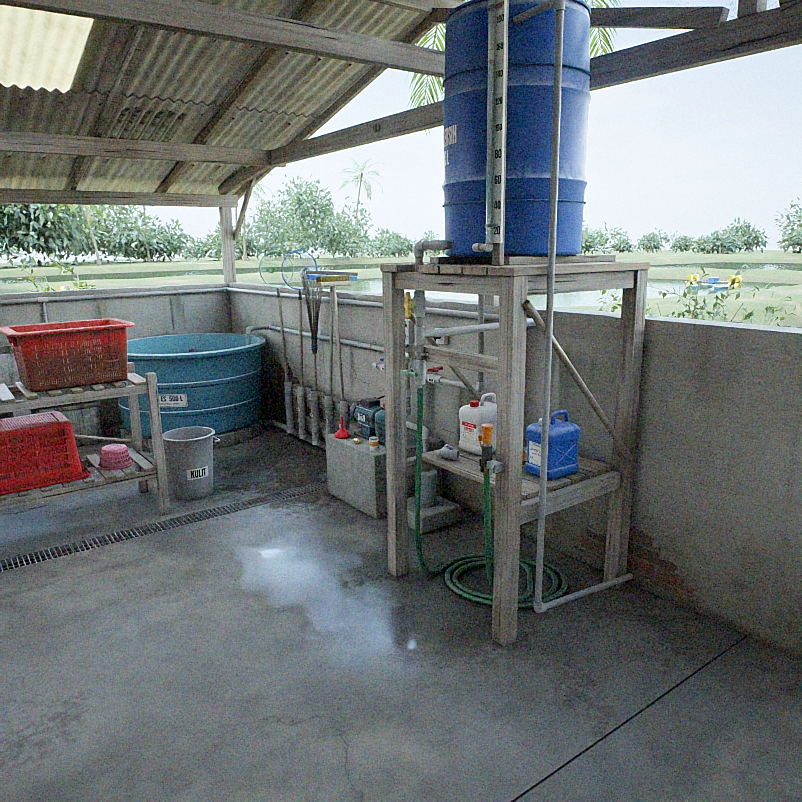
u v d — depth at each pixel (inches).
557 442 103.55
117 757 78.26
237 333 234.28
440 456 117.69
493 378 137.79
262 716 85.13
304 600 113.40
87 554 131.61
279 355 218.55
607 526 114.30
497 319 131.91
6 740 81.03
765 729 80.97
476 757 77.67
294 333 204.04
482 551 130.62
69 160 196.74
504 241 95.50
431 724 83.27
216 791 73.18
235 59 156.82
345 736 81.42
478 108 92.72
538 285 90.01
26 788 73.61
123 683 91.92
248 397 208.26
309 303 182.47
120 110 170.30
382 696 88.69
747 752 77.34
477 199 95.79
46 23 130.16
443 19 134.64
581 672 92.93
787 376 90.30
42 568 125.90
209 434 158.70
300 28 100.48
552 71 90.04
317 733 81.99
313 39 102.04
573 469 106.94
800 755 76.60
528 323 122.32
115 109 170.59
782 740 79.05
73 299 212.81
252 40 96.74
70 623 107.02
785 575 94.59
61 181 211.30
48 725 83.67
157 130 185.58
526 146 91.85
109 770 76.26
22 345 129.80
